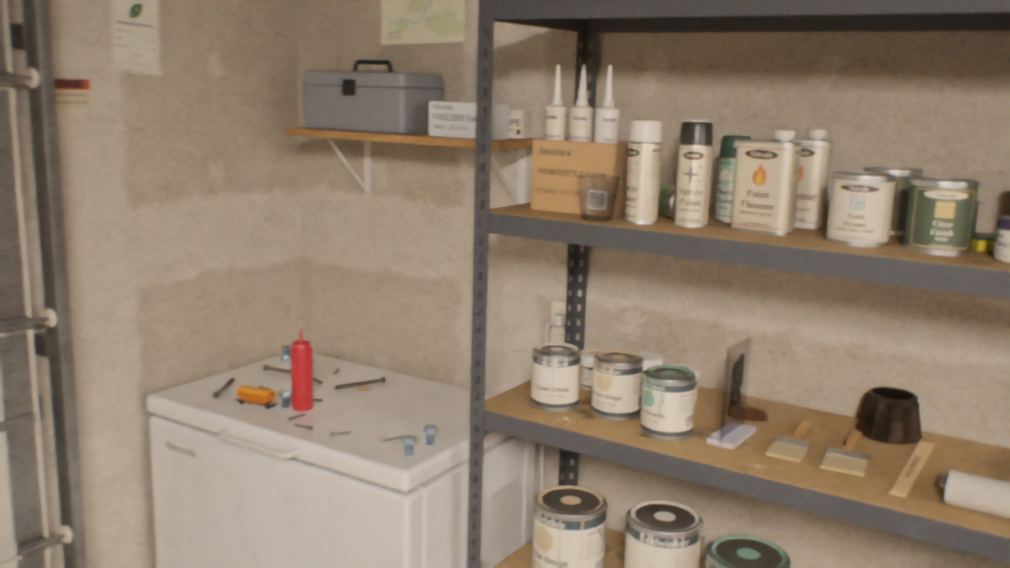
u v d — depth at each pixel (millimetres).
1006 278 1467
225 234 2663
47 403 2271
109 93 2299
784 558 1924
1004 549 1532
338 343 2901
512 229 1941
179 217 2522
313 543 2204
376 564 2104
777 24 2030
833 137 2022
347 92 2437
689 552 2046
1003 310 1899
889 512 1621
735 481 1765
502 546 2402
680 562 2040
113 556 2490
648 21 2184
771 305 2153
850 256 1588
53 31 2159
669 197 1898
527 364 2538
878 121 1968
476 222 1983
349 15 2675
